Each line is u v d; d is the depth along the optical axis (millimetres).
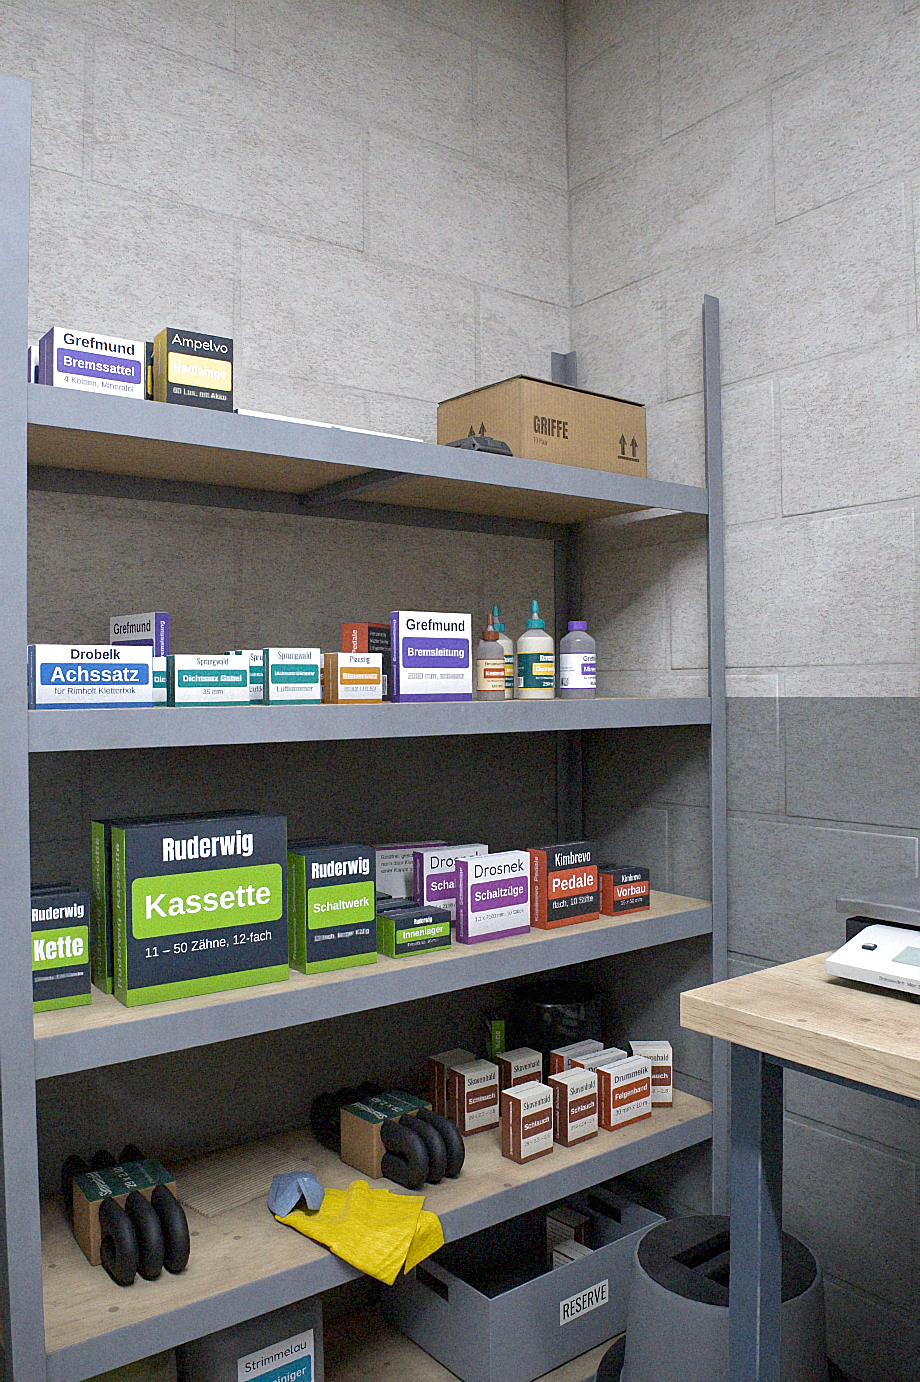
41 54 1535
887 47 1593
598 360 2112
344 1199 1498
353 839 1854
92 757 1581
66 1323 1202
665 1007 1981
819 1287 1418
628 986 2057
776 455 1777
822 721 1708
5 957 1123
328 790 1825
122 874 1268
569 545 2151
